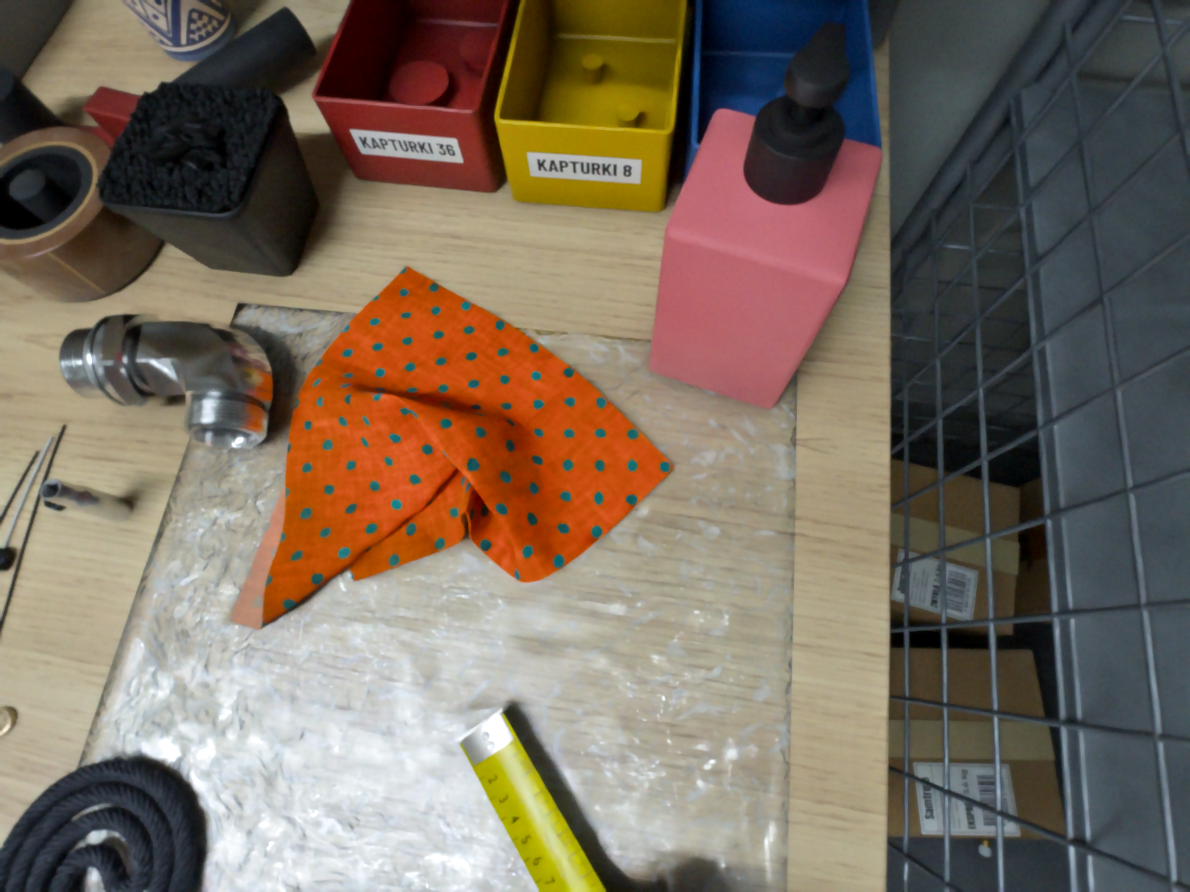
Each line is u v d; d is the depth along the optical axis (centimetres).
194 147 34.3
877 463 35.1
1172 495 33.8
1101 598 32.2
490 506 31.9
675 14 44.1
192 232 35.9
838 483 34.8
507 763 29.5
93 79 48.1
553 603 33.3
